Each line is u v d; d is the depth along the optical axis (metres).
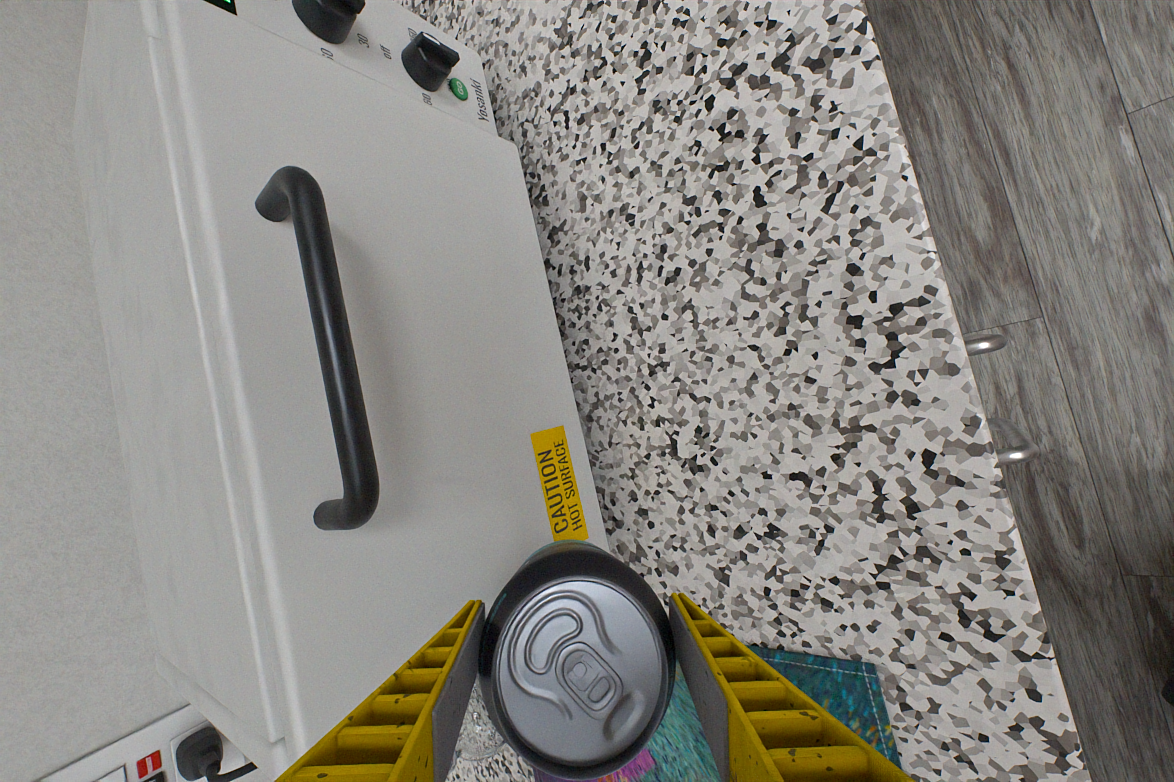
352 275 0.194
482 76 0.318
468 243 0.250
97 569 0.350
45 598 0.328
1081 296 0.767
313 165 0.191
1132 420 0.745
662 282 0.266
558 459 0.268
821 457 0.222
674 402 0.268
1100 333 0.758
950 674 0.198
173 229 0.170
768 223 0.227
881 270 0.201
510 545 0.227
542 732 0.115
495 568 0.217
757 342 0.236
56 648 0.327
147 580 0.276
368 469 0.146
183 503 0.199
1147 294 0.724
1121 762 0.786
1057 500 0.806
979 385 0.857
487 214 0.267
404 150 0.230
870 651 0.216
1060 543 0.809
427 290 0.222
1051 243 0.783
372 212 0.208
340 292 0.153
